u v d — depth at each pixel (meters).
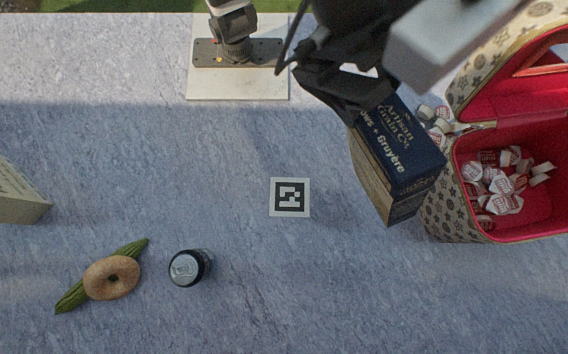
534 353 0.480
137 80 0.609
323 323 0.493
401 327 0.490
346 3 0.161
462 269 0.513
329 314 0.496
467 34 0.099
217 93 0.587
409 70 0.115
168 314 0.497
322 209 0.540
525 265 0.514
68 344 0.487
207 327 0.492
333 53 0.178
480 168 0.522
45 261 0.520
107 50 0.627
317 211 0.539
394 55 0.116
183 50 0.626
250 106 0.593
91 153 0.570
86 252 0.523
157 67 0.616
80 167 0.563
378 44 0.155
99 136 0.578
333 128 0.580
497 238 0.407
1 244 0.528
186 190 0.550
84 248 0.525
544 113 0.422
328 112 0.588
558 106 0.421
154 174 0.558
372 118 0.249
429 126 0.580
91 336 0.490
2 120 0.588
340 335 0.488
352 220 0.535
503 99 0.428
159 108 0.593
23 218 0.508
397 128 0.239
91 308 0.500
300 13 0.145
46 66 0.618
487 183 0.523
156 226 0.534
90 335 0.490
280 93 0.586
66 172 0.560
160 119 0.587
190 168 0.561
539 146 0.535
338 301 0.501
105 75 0.612
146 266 0.517
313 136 0.576
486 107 0.423
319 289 0.506
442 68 0.105
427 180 0.248
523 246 0.522
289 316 0.496
